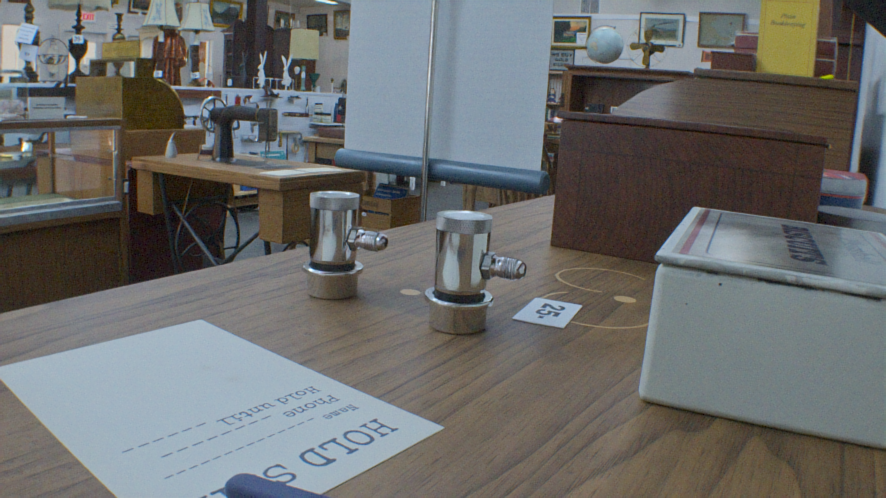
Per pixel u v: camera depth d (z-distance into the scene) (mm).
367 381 257
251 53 8277
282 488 167
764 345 226
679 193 481
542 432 224
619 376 276
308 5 14327
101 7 4847
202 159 2371
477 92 1821
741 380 232
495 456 206
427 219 5857
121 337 280
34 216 1989
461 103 1852
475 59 1808
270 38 9318
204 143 2782
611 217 510
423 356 286
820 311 216
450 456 205
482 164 1842
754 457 210
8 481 165
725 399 235
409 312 346
